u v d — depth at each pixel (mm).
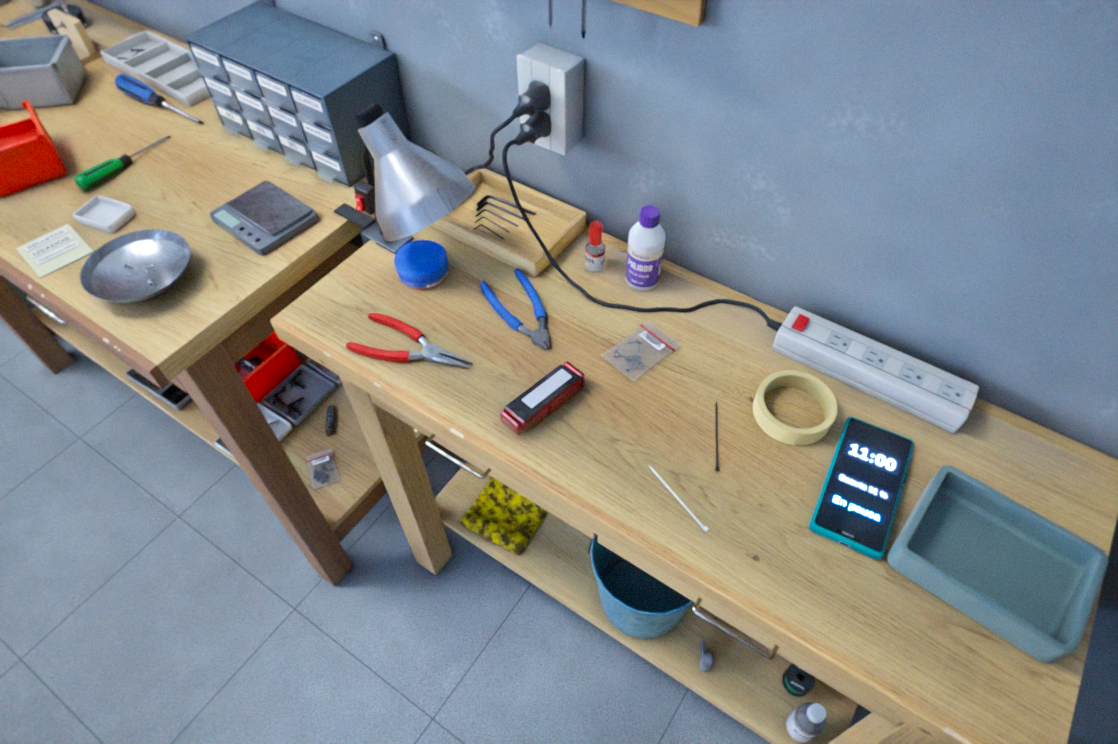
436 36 992
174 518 1706
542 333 922
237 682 1478
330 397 1703
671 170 913
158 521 1701
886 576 735
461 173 916
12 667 1496
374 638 1533
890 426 849
